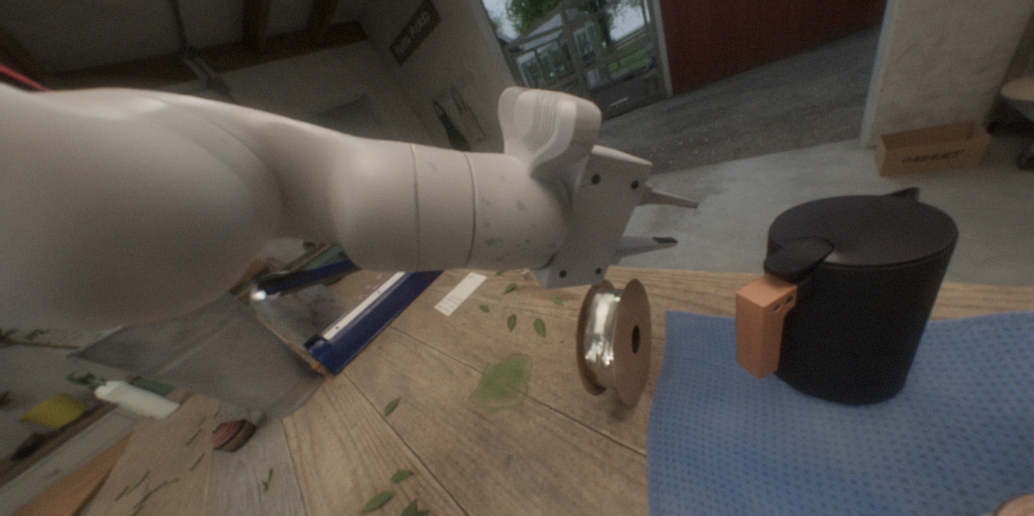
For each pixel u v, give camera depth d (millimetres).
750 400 271
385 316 738
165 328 454
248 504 458
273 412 594
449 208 125
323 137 127
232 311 536
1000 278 949
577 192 165
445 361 523
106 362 435
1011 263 968
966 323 245
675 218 2020
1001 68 1321
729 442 254
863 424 226
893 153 1424
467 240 135
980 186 1226
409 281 787
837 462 217
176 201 78
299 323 741
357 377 612
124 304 77
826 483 211
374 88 3339
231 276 95
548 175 152
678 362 329
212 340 498
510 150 165
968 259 1033
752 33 3766
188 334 475
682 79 4500
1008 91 1222
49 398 1802
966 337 238
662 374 327
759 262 1418
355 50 3176
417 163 122
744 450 245
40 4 1435
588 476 282
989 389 212
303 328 748
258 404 569
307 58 2851
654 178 2660
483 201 133
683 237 1821
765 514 212
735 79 3957
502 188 138
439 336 596
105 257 70
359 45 3205
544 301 533
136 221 72
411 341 630
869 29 3217
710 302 375
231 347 521
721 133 2785
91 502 983
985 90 1383
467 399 428
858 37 3174
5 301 66
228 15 2135
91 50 1816
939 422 210
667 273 450
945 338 244
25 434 1812
